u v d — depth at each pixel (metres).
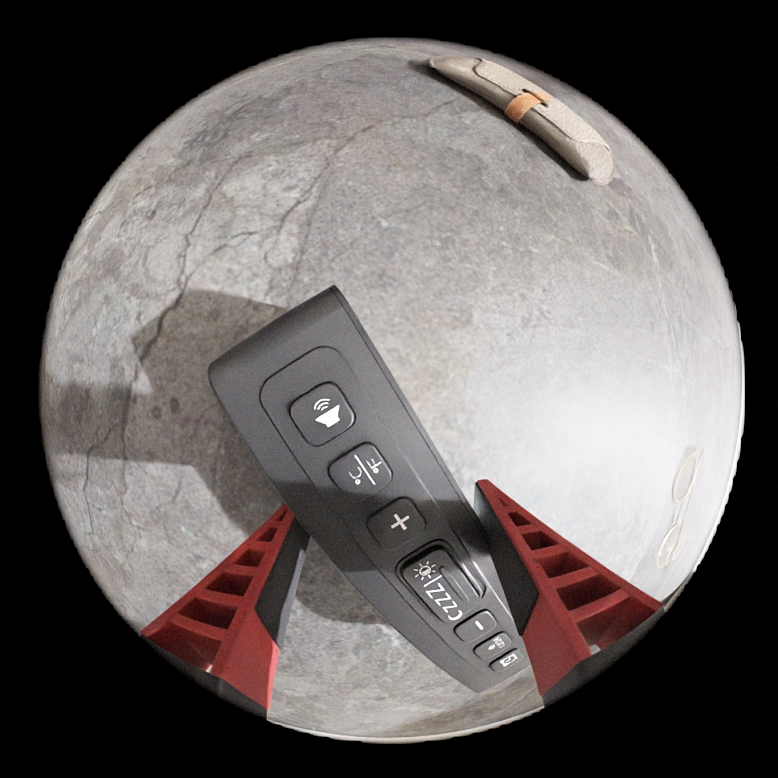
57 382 0.117
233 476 0.142
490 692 0.174
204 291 0.137
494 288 0.159
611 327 0.173
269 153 0.138
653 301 0.182
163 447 0.135
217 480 0.141
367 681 0.156
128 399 0.131
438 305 0.155
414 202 0.152
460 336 0.157
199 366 0.138
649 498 0.187
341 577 0.151
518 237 0.161
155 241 0.130
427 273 0.154
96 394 0.127
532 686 0.183
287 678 0.147
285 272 0.143
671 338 0.186
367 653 0.155
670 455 0.190
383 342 0.151
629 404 0.178
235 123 0.132
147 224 0.128
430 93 0.151
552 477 0.168
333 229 0.146
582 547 0.176
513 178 0.160
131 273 0.128
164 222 0.130
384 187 0.149
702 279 0.203
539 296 0.164
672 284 0.187
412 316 0.153
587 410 0.171
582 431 0.171
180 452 0.137
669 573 0.210
